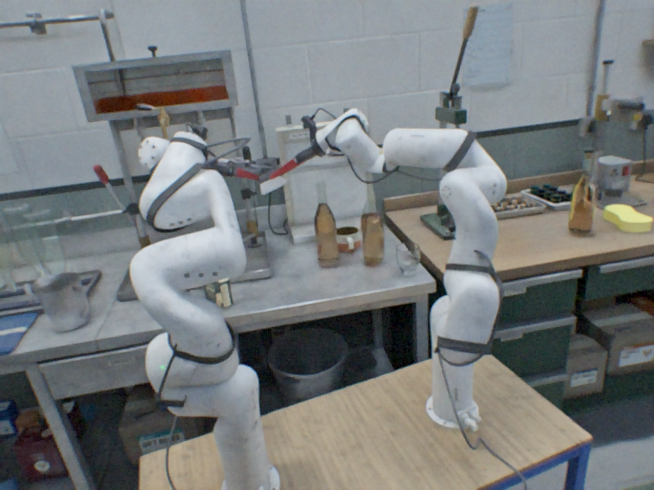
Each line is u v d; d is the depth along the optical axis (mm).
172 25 1646
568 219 1740
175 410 848
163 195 726
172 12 1632
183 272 689
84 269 1736
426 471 979
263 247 1750
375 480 971
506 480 962
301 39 1738
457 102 1559
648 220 1562
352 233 1715
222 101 1428
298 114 1837
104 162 1775
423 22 1793
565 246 1524
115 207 1844
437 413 1105
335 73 1805
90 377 1331
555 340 1594
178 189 733
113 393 2100
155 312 675
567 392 1815
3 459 1790
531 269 1435
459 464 988
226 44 1699
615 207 1703
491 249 923
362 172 1843
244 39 1704
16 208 1780
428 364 1307
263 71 1756
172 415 1642
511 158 2072
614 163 1910
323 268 1544
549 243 1558
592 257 1459
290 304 1339
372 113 1888
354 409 1170
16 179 1742
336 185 1844
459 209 897
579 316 2044
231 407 835
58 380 1316
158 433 1647
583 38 1928
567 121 2054
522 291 1489
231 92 1423
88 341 1262
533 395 1156
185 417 1647
